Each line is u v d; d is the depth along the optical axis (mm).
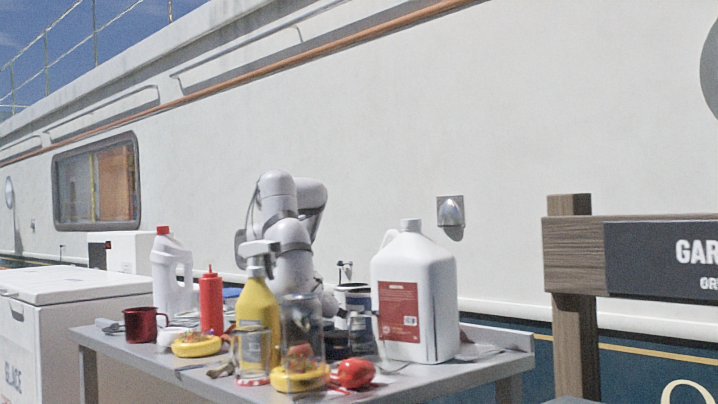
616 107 1659
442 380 1214
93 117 4766
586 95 1723
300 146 2744
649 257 1076
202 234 3466
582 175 1738
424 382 1190
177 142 3674
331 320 1722
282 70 2833
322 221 2639
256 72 2974
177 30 3518
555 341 1249
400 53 2263
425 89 2175
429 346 1312
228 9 3083
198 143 3473
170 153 3750
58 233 5542
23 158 6367
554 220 1220
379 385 1176
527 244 1879
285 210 1445
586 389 1214
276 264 1453
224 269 3289
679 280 1039
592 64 1707
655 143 1585
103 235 2878
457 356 1343
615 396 1683
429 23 2153
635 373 1640
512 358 1340
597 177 1705
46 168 5774
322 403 1087
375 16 2357
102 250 2893
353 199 2483
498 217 1957
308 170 2704
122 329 1891
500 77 1937
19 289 2237
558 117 1789
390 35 2299
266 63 2931
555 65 1792
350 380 1137
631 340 1646
